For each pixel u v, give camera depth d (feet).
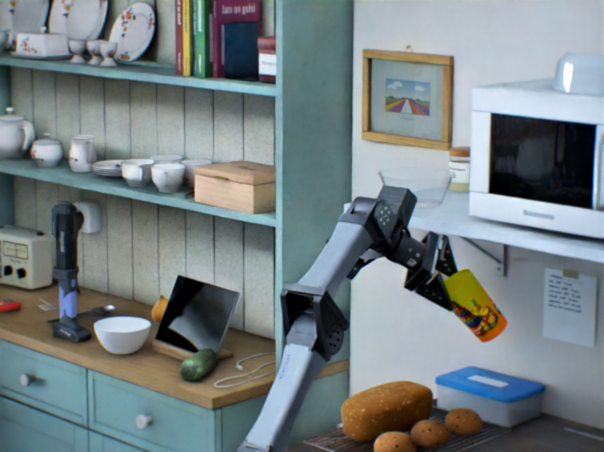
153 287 13.681
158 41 13.187
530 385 10.624
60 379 12.495
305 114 11.370
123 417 11.948
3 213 15.015
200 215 13.091
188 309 12.284
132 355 12.170
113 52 12.831
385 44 11.420
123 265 13.953
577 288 10.456
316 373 8.696
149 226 13.608
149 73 12.271
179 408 11.433
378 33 11.455
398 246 9.213
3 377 13.101
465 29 10.862
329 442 10.147
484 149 9.245
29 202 14.892
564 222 8.894
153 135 13.402
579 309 10.467
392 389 10.220
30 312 13.500
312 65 11.352
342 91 11.620
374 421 9.946
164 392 11.473
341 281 8.809
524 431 10.377
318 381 11.875
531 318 10.778
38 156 13.738
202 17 11.847
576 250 8.772
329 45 11.451
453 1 10.906
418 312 11.535
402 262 9.266
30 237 14.251
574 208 8.833
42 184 14.696
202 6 11.831
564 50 10.284
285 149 11.272
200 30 11.884
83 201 14.215
